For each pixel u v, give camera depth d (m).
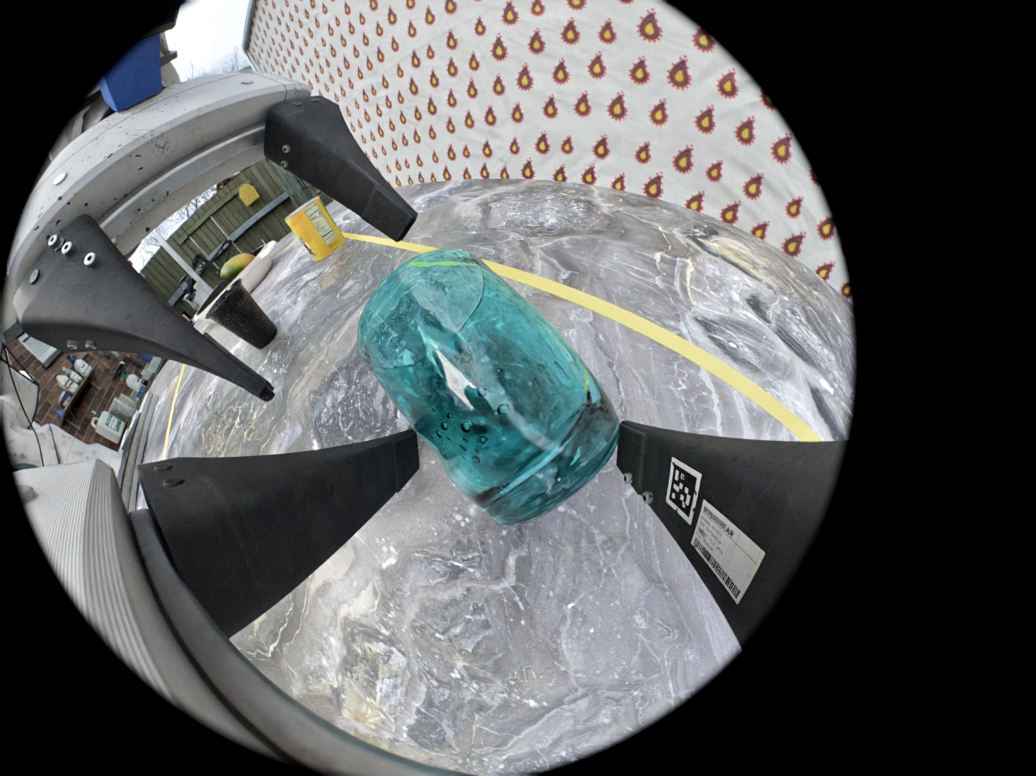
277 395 0.213
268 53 0.301
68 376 0.599
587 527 0.079
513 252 0.210
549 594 0.067
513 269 0.195
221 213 2.374
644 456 0.051
